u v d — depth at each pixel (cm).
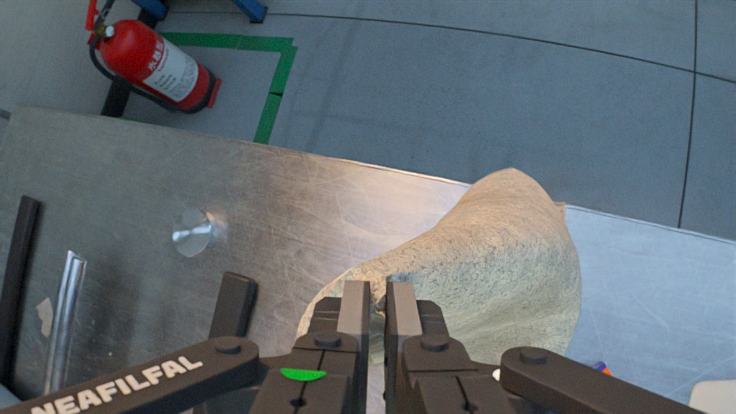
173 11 162.8
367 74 136.8
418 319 11.6
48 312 52.6
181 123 151.3
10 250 54.8
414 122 130.6
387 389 11.0
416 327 11.1
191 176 49.8
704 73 112.3
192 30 158.0
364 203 44.3
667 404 7.6
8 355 53.2
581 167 117.3
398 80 134.1
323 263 44.2
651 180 112.0
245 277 44.7
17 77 117.6
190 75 137.7
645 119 114.8
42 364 51.7
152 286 48.7
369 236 43.6
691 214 107.8
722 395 32.7
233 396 8.9
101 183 53.3
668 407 7.5
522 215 27.4
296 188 46.3
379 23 139.0
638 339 36.1
